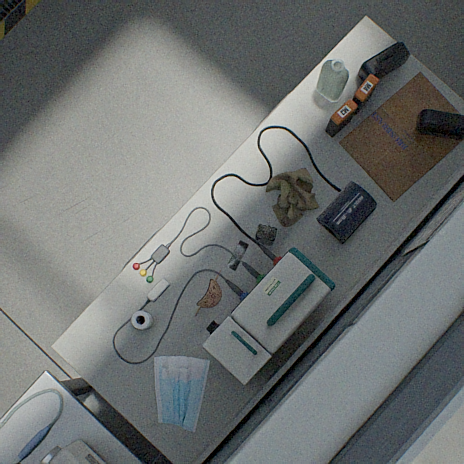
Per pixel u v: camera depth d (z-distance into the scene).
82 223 2.716
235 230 1.843
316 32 2.800
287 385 1.566
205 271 1.831
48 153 2.746
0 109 2.766
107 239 2.709
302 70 2.782
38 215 2.719
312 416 1.150
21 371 2.654
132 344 1.811
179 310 1.820
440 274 1.175
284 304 1.556
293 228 1.843
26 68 2.785
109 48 2.793
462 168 1.759
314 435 1.146
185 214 1.847
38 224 2.715
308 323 1.817
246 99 2.769
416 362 1.159
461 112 1.878
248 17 2.807
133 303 1.822
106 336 1.813
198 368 1.804
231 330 1.593
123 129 2.756
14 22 2.806
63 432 1.786
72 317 2.677
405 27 2.803
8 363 2.658
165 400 1.786
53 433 1.786
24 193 2.729
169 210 2.721
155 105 2.767
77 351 1.809
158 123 2.759
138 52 2.791
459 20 2.807
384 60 1.808
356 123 1.874
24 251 2.704
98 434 1.786
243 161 1.863
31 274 2.694
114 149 2.747
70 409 1.793
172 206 2.723
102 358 1.807
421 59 2.788
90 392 2.330
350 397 1.153
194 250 1.837
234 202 1.851
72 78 2.779
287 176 1.806
